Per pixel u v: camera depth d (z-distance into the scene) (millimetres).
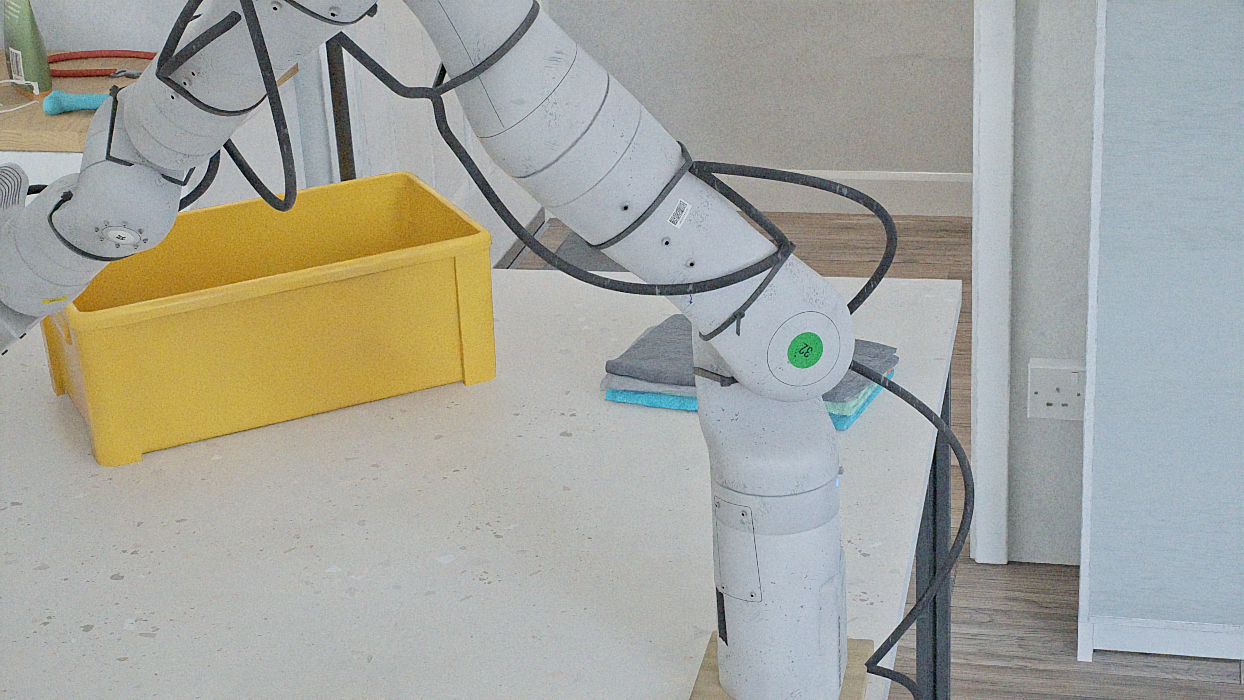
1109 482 3002
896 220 4887
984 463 3348
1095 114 2810
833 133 4898
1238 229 2827
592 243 1440
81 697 1696
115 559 1905
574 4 4922
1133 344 2918
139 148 1474
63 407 2216
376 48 3420
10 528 1971
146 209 1511
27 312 1652
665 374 2134
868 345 2178
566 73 1371
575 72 1376
